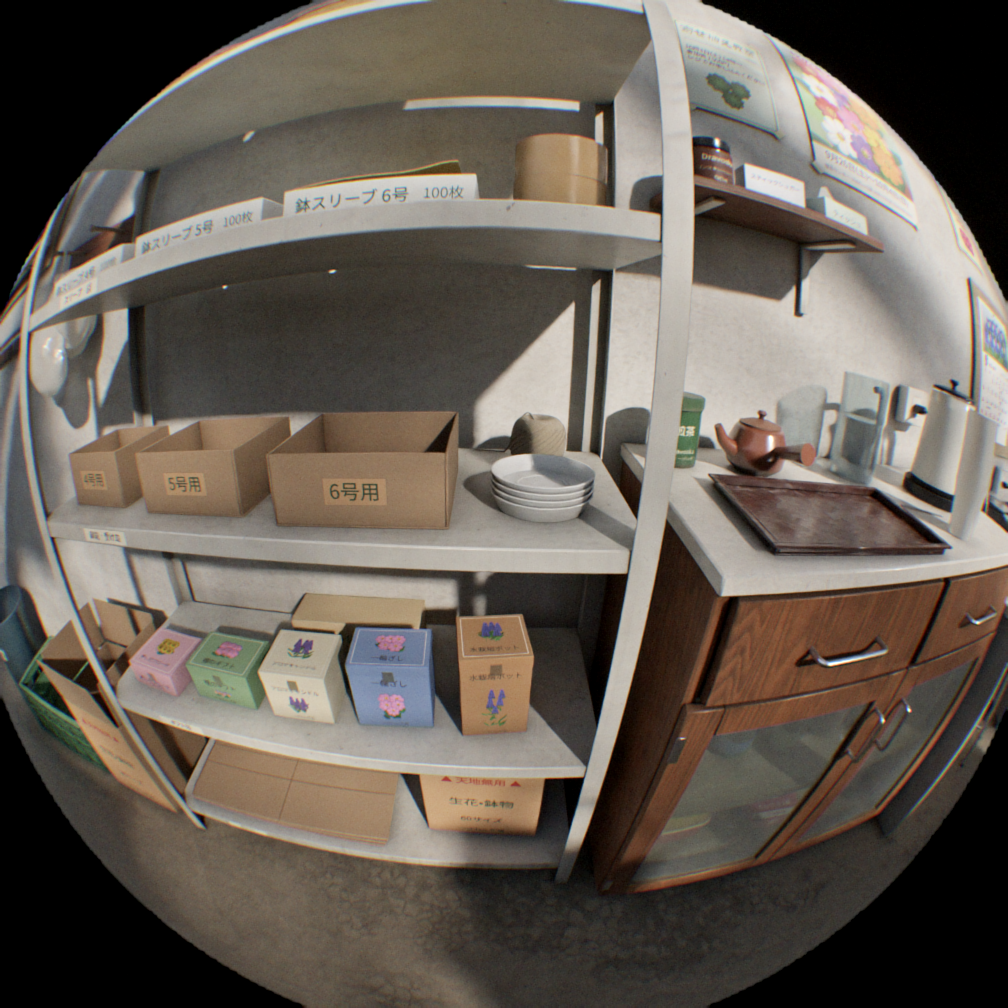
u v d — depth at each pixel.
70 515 0.499
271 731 0.641
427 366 0.791
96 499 0.532
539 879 0.822
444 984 0.539
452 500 0.577
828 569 0.428
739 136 0.605
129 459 0.538
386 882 0.788
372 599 0.892
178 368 0.772
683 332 0.398
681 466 0.714
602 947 0.636
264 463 0.579
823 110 0.526
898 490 0.686
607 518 0.560
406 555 0.487
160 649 0.701
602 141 0.602
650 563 0.488
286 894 0.696
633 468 0.756
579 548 0.490
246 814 0.779
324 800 0.846
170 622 0.851
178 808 0.814
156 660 0.672
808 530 0.508
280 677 0.639
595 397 0.774
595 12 0.271
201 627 0.855
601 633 0.964
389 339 0.771
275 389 0.799
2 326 0.622
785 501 0.594
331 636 0.733
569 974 0.571
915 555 0.450
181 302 0.721
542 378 0.800
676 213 0.354
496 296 0.746
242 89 0.374
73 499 0.554
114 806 0.719
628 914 0.715
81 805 0.626
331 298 0.740
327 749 0.628
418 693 0.662
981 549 0.454
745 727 0.506
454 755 0.643
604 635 0.935
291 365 0.783
